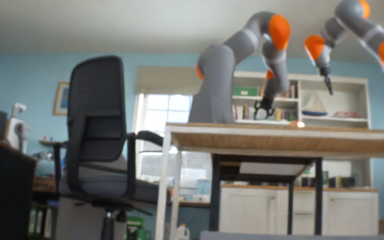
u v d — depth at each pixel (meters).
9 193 1.882
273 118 4.241
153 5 3.878
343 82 4.292
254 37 1.930
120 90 1.869
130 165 1.758
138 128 4.680
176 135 1.781
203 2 3.775
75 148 1.825
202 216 4.285
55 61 4.975
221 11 3.905
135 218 4.149
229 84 1.796
